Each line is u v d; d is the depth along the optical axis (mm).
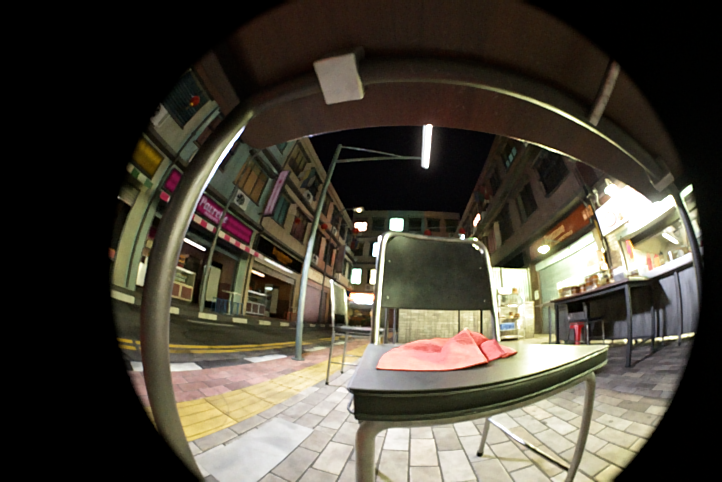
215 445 222
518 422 650
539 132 147
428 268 643
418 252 660
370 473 127
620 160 124
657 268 788
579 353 200
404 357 308
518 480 265
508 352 283
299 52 72
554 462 177
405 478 361
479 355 255
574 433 387
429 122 164
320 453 438
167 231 53
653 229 1807
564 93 77
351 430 655
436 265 652
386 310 1264
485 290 614
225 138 82
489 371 202
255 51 52
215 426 313
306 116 146
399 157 2589
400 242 652
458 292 618
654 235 1876
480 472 356
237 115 84
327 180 2495
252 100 88
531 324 4918
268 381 1007
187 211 67
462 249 682
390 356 312
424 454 504
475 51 79
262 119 133
